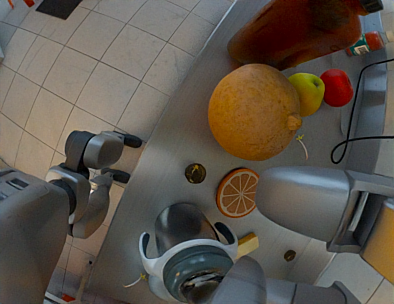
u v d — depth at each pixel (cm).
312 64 28.6
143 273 25.3
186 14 107.3
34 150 93.4
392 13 21.5
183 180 25.1
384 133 26.6
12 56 77.3
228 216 26.5
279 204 5.4
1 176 15.5
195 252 14.2
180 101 23.8
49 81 91.0
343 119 32.3
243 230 28.5
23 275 9.5
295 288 6.0
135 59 104.2
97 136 43.9
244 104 16.4
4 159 86.0
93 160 41.6
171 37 107.5
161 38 106.1
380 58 28.6
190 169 23.6
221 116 17.9
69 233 40.8
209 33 112.9
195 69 23.7
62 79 93.6
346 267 22.9
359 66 33.4
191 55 112.2
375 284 14.7
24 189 16.3
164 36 106.3
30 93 87.8
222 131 18.5
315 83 21.6
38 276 12.3
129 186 23.5
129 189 23.5
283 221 5.3
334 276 24.1
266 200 5.7
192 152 25.0
